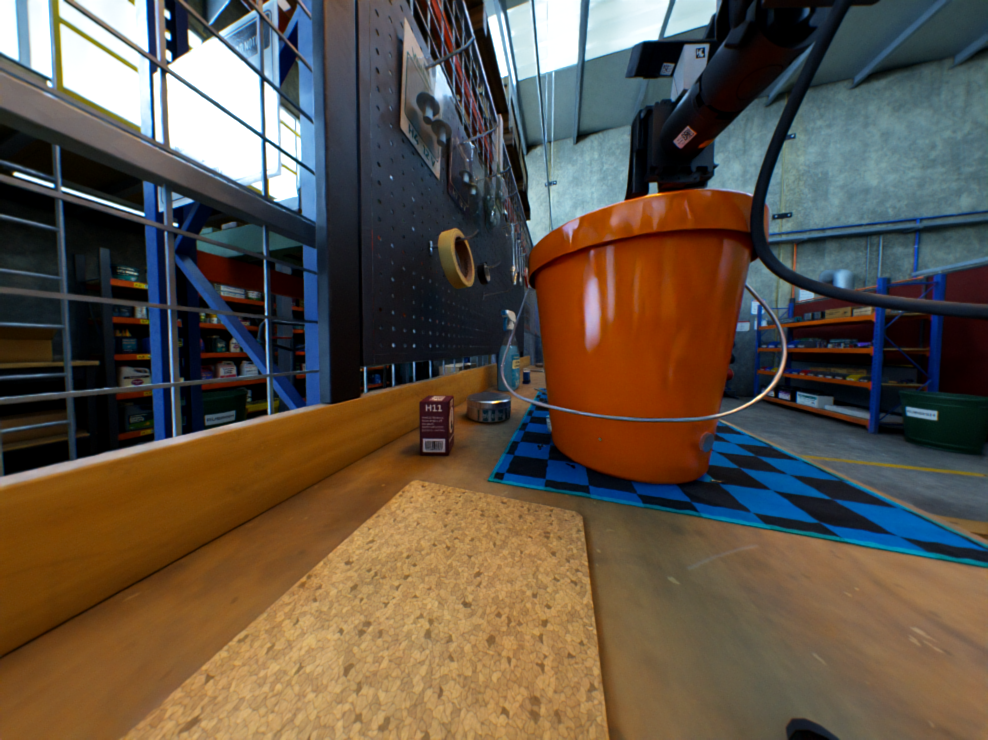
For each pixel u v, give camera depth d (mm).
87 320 2401
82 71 2443
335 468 257
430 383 441
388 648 106
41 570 112
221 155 660
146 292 2746
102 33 2546
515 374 749
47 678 98
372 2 297
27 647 108
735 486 234
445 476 252
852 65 4076
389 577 138
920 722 87
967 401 2196
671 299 205
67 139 169
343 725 84
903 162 4100
